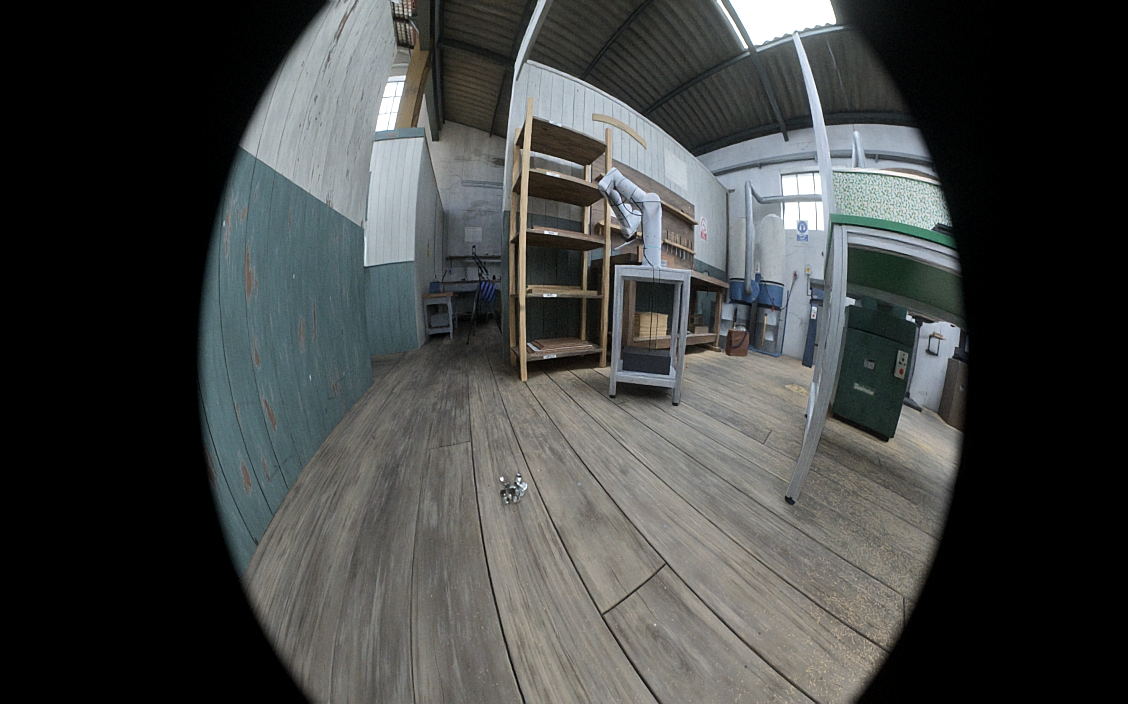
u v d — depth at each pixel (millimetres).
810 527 416
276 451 290
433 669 195
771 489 621
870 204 473
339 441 684
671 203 2716
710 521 568
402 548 407
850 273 593
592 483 756
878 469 441
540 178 1469
